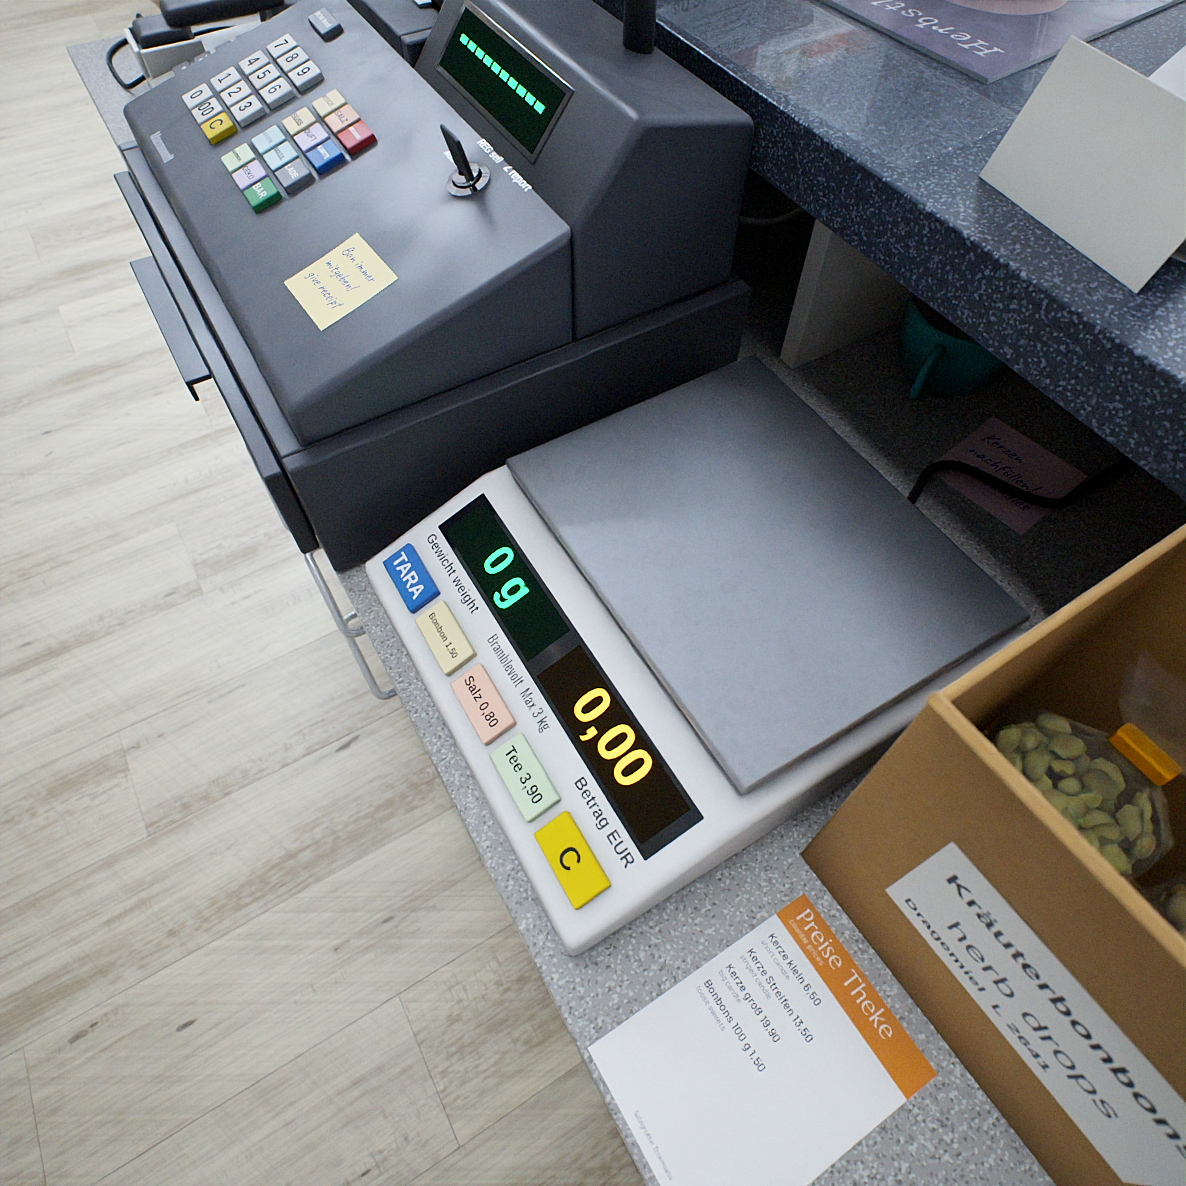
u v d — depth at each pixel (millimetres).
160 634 1420
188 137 527
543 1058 1062
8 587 1475
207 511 1576
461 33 472
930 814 279
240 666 1385
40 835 1224
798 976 371
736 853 403
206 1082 1047
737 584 402
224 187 494
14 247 2051
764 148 442
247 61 543
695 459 449
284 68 529
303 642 1412
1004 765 201
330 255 442
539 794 375
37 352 1831
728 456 450
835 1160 333
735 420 466
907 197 375
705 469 445
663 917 386
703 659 378
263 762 1289
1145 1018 231
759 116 435
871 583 402
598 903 353
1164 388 310
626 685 387
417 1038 1074
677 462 447
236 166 493
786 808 369
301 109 504
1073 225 349
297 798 1256
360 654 962
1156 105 317
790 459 449
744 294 500
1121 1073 253
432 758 431
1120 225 334
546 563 426
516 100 439
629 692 385
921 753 266
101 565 1503
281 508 448
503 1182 989
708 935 381
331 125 489
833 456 450
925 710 253
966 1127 340
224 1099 1037
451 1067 1056
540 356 464
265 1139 1013
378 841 1219
